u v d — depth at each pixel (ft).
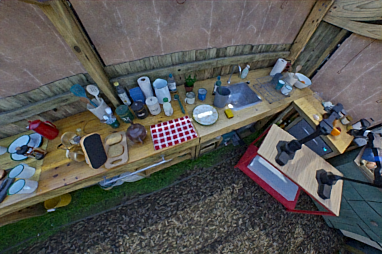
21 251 3.100
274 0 2.766
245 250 3.659
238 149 5.918
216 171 5.260
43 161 2.278
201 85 4.047
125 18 2.059
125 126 2.968
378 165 1.767
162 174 5.056
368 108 2.949
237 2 2.575
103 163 2.304
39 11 1.418
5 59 1.626
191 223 4.110
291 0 2.882
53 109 2.660
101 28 2.005
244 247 3.714
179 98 3.631
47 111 2.613
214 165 5.406
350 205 2.994
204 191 4.774
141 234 3.800
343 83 3.443
